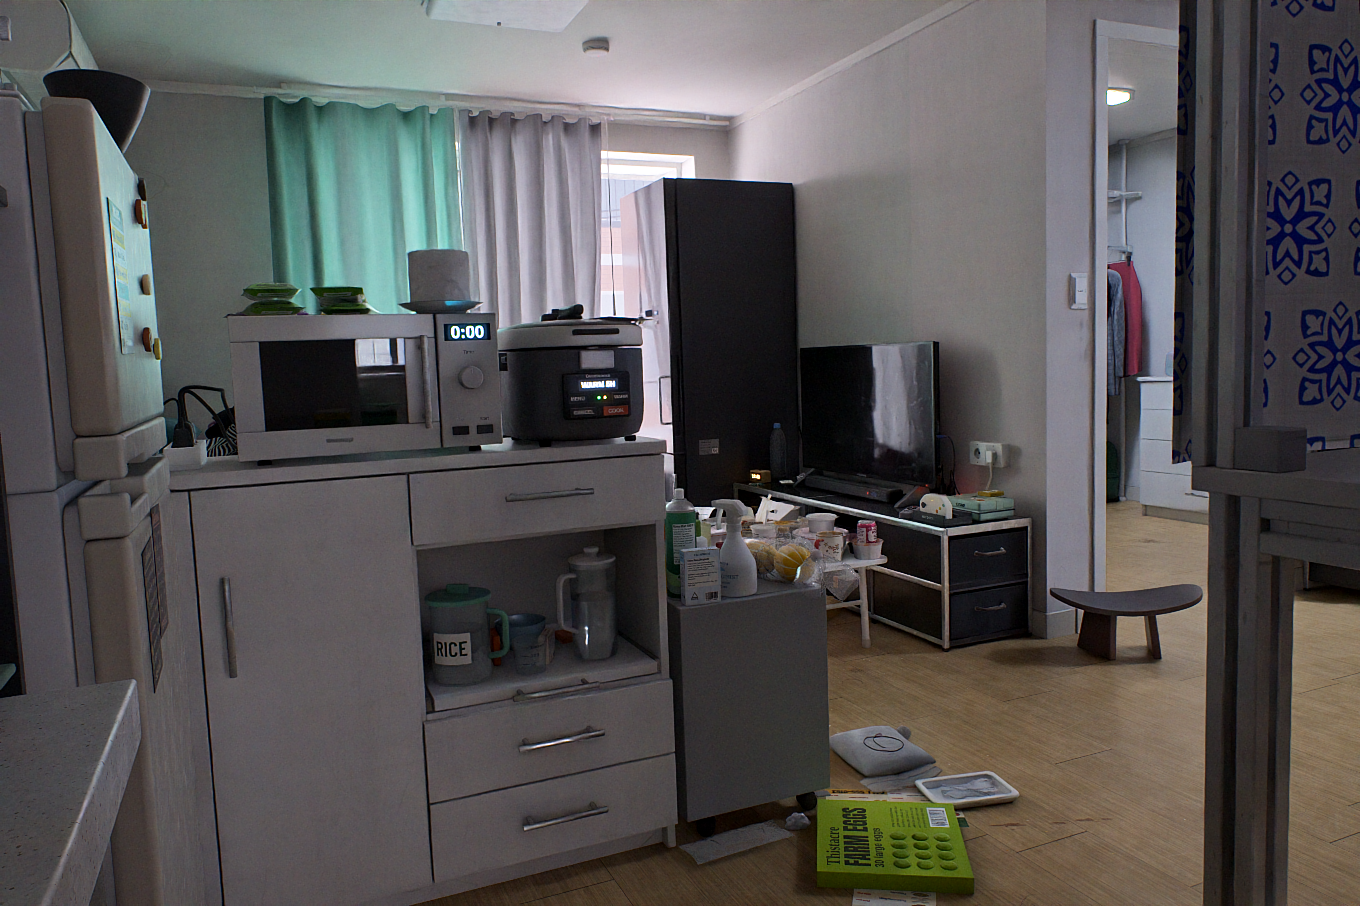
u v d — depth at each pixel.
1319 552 0.770
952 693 2.852
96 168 0.984
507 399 1.902
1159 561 4.483
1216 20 0.814
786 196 4.643
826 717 2.119
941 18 3.610
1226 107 0.805
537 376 1.817
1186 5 0.843
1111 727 2.555
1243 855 0.850
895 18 3.721
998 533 3.481
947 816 2.028
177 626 1.437
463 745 1.795
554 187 4.795
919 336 3.883
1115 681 2.903
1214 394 0.844
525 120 4.713
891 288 4.030
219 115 4.272
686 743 1.984
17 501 0.972
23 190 0.956
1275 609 0.839
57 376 0.987
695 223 4.461
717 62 4.191
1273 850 0.856
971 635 3.290
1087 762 2.345
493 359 1.767
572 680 1.878
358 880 1.734
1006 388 3.454
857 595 3.713
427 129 4.465
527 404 1.838
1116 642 3.284
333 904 1.719
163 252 4.221
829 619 3.698
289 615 1.656
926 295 3.825
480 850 1.822
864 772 2.266
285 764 1.670
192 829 1.429
